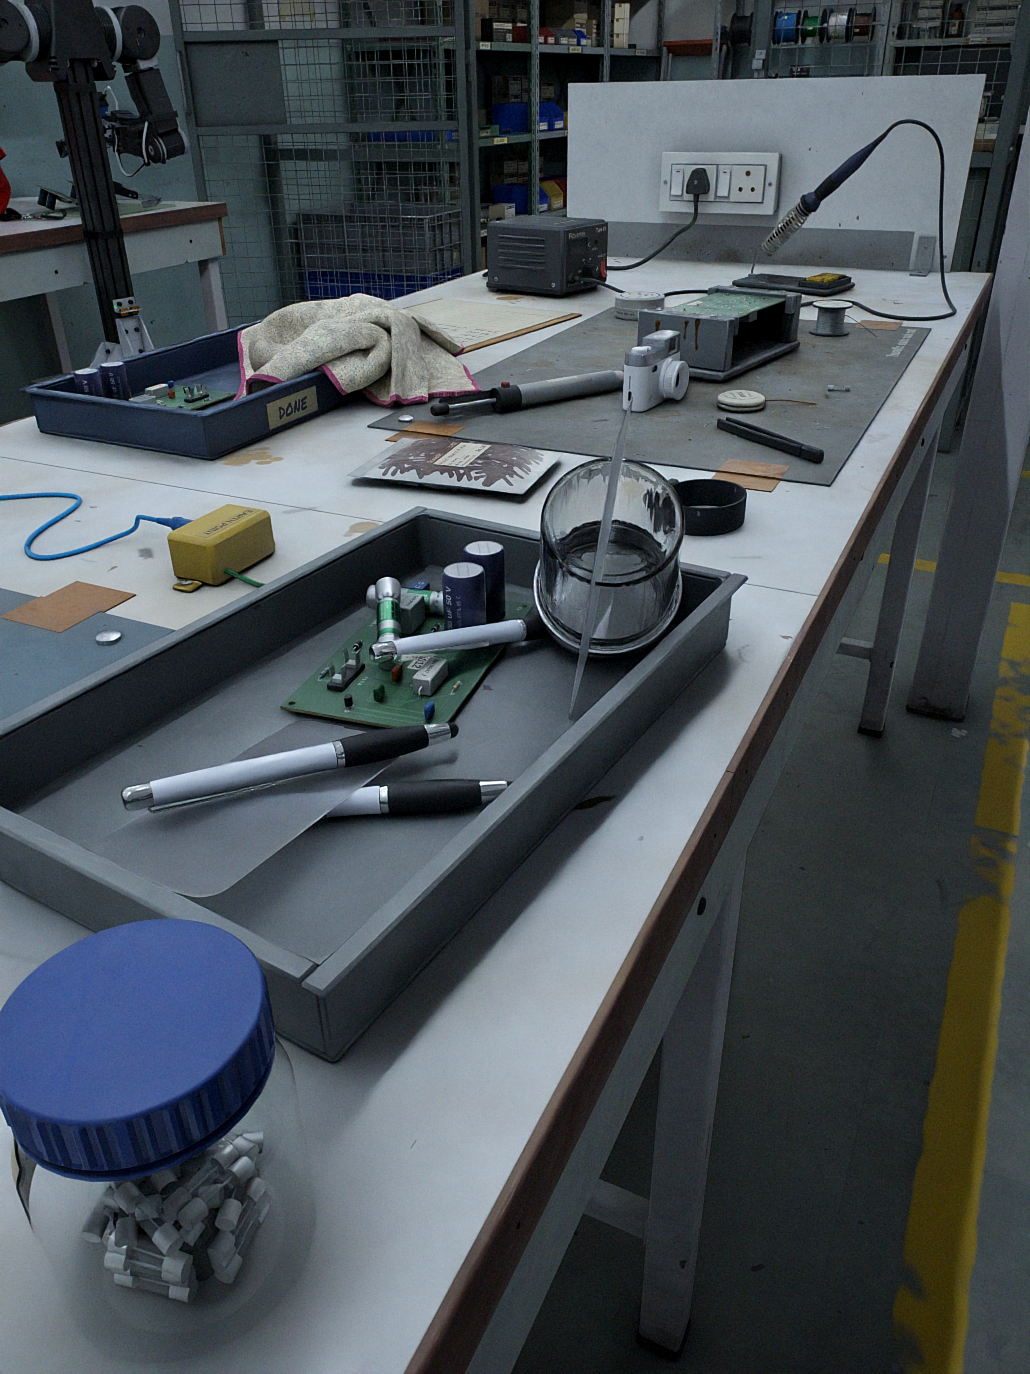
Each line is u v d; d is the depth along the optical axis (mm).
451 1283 260
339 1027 314
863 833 1681
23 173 3069
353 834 411
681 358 1034
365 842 406
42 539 701
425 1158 290
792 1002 1376
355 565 579
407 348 975
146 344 2465
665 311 1030
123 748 467
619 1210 941
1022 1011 1355
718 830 442
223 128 3485
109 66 2202
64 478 811
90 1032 223
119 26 2199
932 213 1550
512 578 604
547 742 465
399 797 414
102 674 453
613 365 1092
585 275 1456
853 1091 1253
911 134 1516
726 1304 1038
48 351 3273
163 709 484
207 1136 220
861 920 1507
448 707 485
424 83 4809
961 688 1935
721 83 1595
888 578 1780
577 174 1752
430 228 3969
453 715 481
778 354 1097
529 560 592
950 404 3291
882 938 1475
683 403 958
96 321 3416
